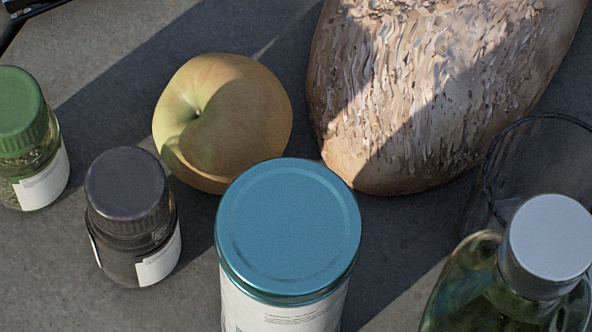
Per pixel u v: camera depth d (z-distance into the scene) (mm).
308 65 811
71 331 772
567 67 830
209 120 742
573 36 815
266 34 832
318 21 811
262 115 745
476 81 772
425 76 768
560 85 826
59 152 753
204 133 740
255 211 638
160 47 828
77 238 789
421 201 801
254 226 636
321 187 642
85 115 813
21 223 791
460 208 800
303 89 821
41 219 792
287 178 643
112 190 692
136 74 822
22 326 772
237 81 743
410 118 767
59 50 826
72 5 835
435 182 790
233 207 638
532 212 514
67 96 817
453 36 772
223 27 833
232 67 747
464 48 772
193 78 754
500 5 782
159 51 827
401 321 778
